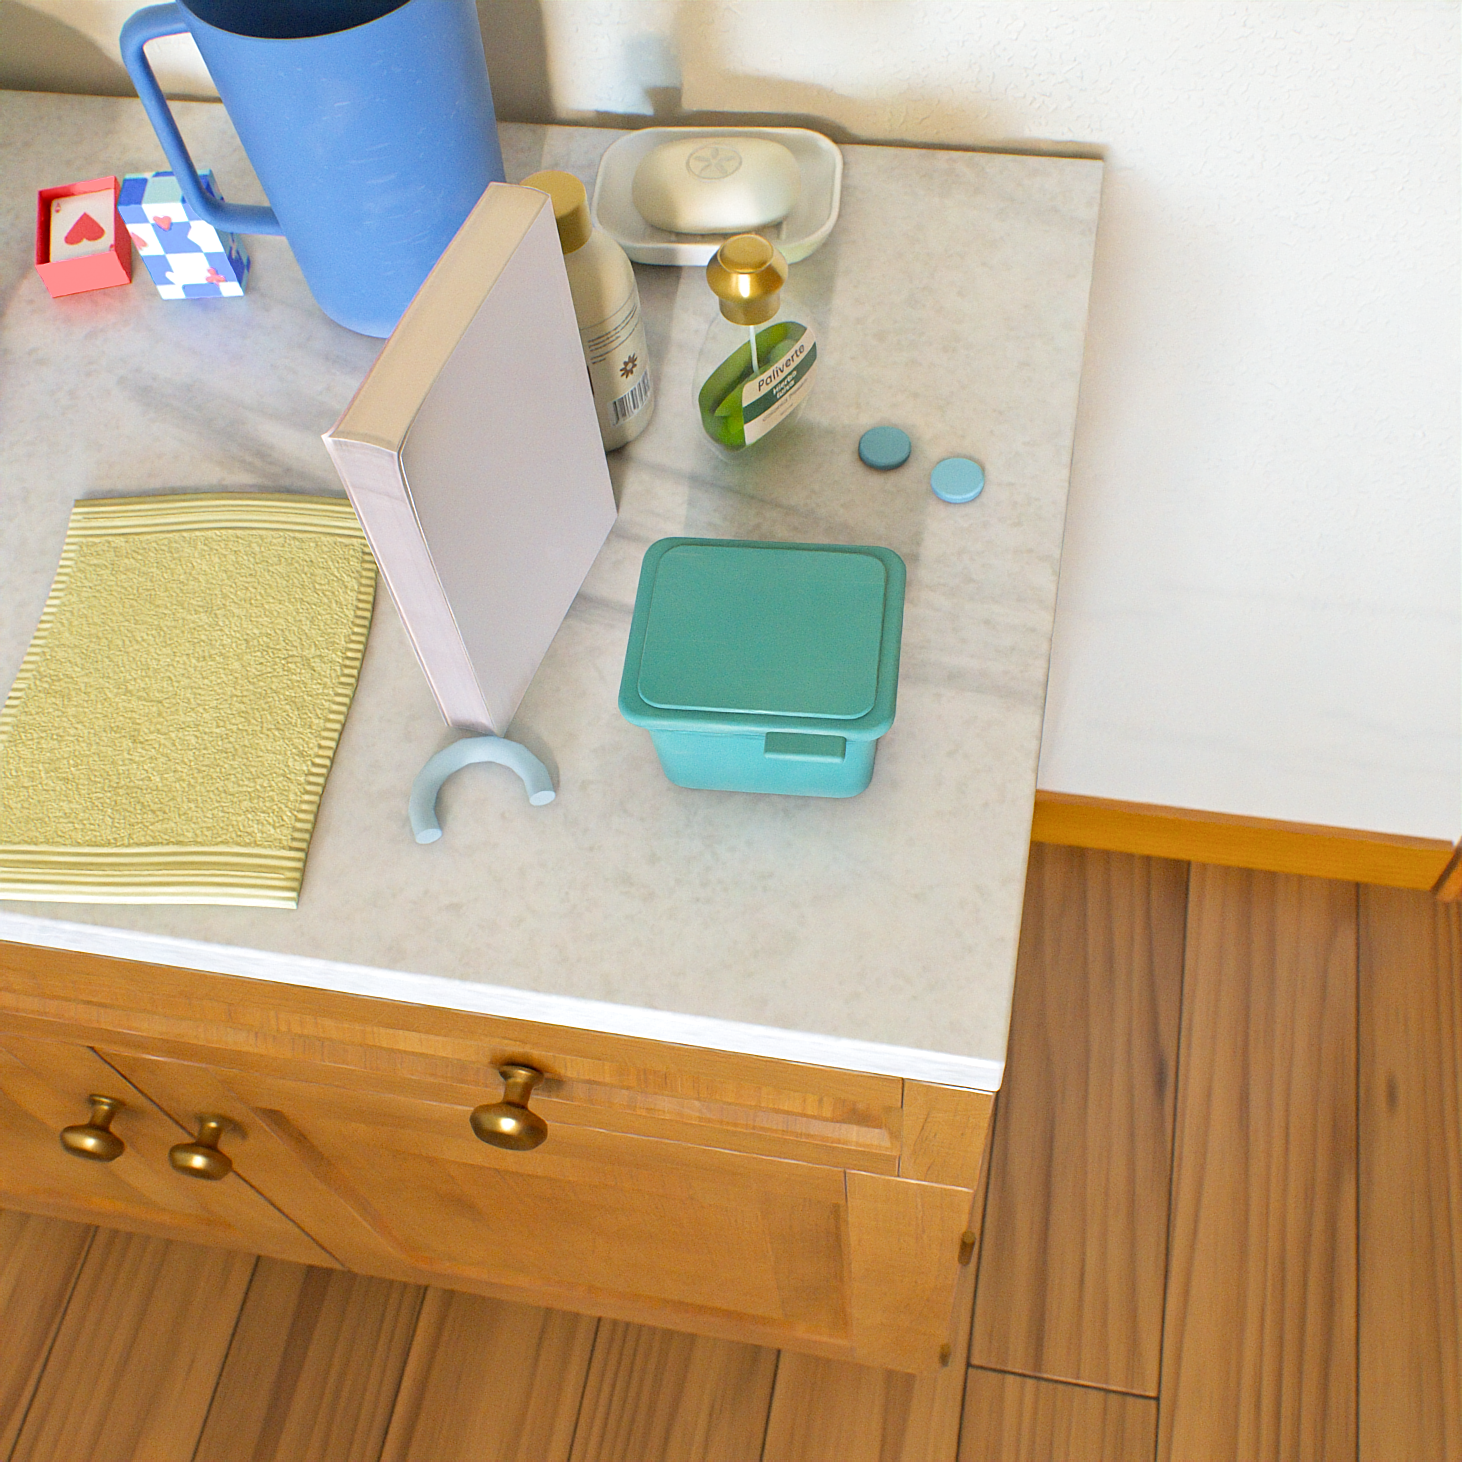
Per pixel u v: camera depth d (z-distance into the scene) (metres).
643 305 0.833
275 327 0.845
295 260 0.869
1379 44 0.795
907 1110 0.680
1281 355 0.977
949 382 0.792
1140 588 1.194
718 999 0.640
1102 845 1.513
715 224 0.829
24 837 0.694
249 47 0.680
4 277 0.879
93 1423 1.325
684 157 0.833
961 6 0.819
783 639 0.634
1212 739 1.348
